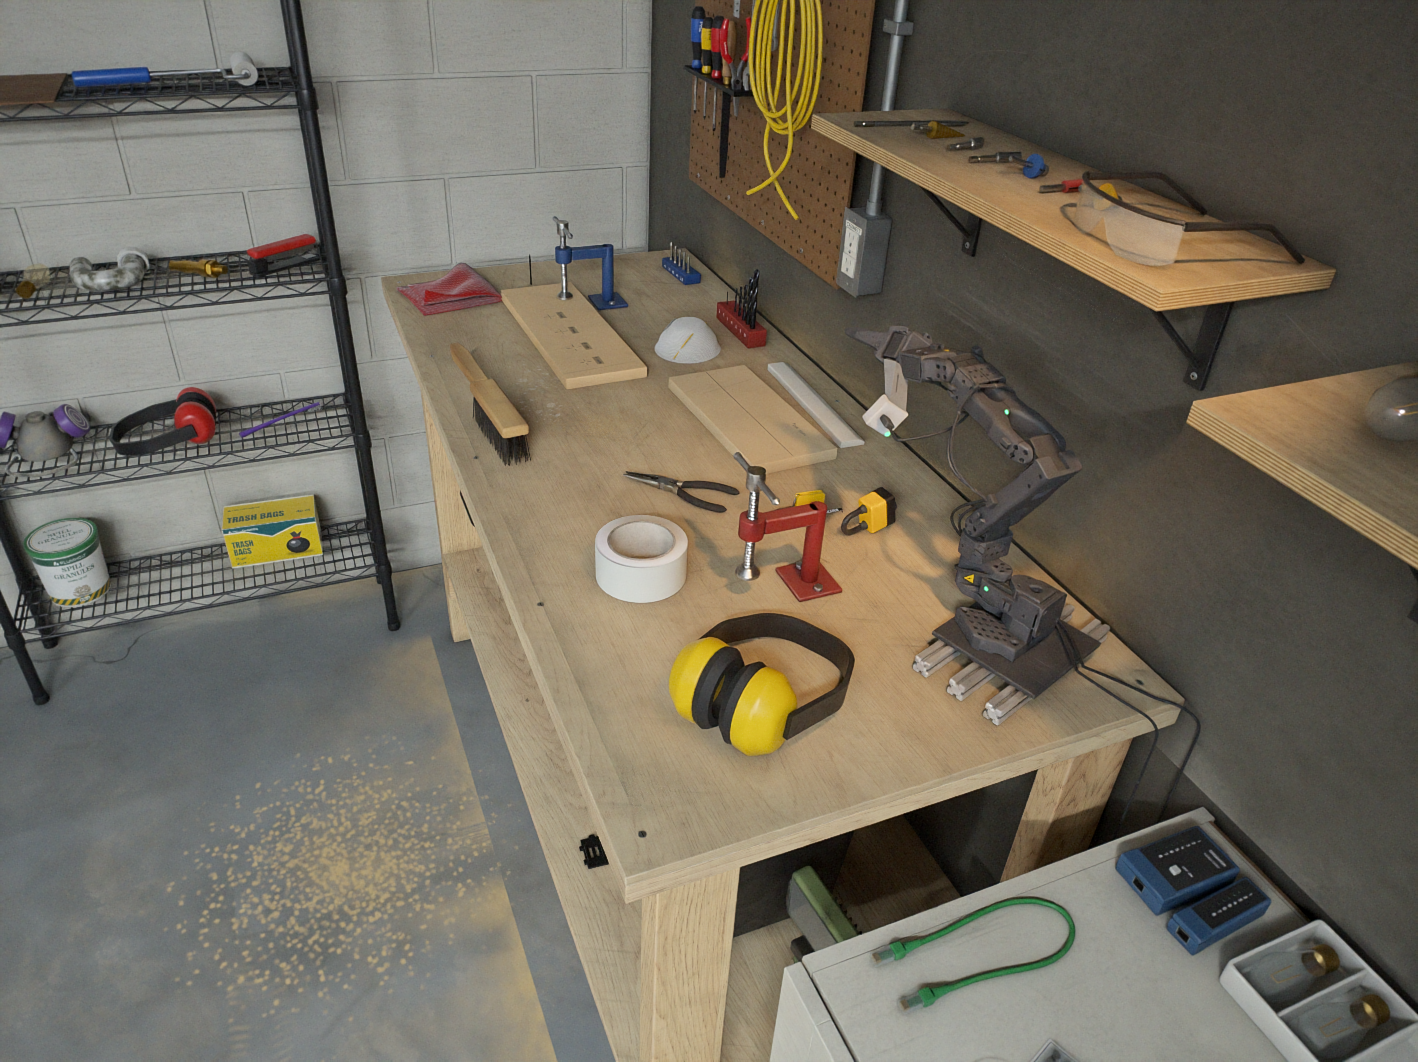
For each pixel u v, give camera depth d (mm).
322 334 2270
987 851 1557
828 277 1635
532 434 1520
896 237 1480
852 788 986
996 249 1279
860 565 1290
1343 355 877
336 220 2151
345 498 2513
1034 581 1114
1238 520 1013
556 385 1656
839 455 1517
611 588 1204
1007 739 1051
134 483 2284
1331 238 867
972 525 1107
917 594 1247
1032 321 1242
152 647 2398
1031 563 1314
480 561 2304
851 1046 877
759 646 1151
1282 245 848
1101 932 982
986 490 1392
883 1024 894
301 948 1785
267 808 2032
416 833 2002
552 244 2368
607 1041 1678
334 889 1887
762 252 1896
